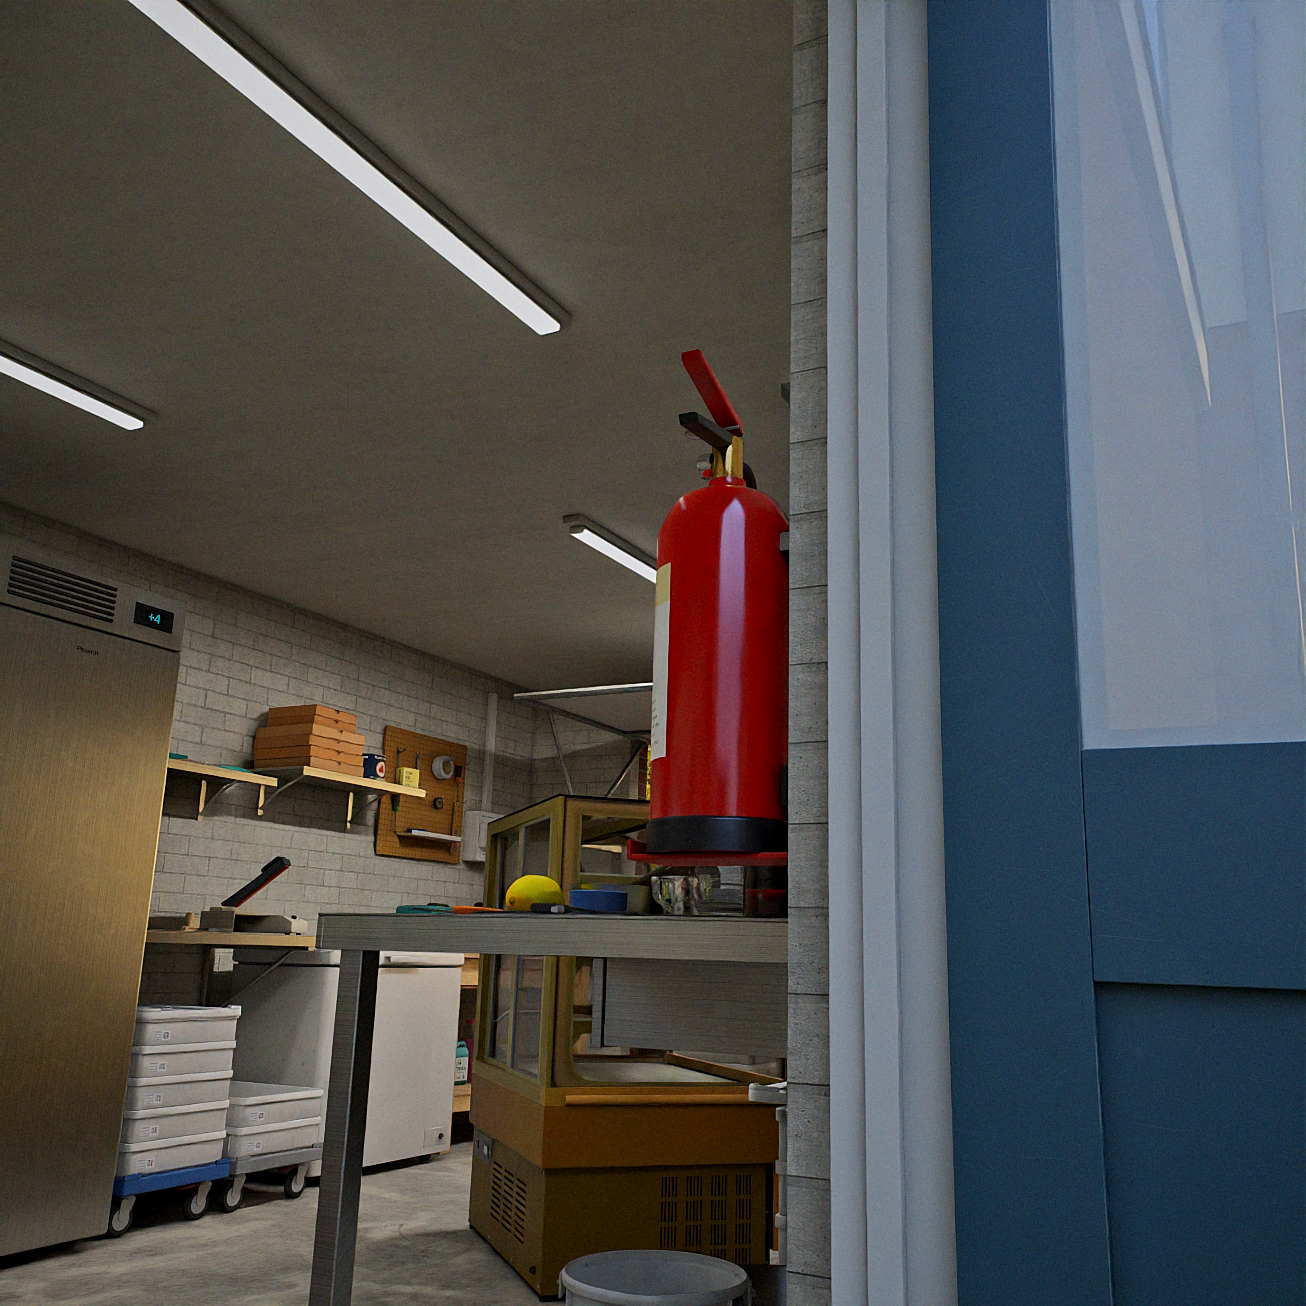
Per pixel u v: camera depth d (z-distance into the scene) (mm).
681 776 1221
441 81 2244
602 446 3812
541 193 2559
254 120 2368
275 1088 4729
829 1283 1056
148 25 2139
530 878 1890
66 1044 3651
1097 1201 887
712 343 3155
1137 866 923
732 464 1342
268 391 3510
